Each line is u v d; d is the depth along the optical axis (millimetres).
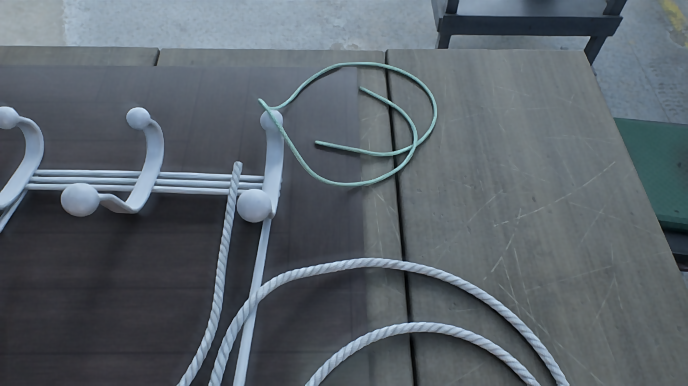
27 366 313
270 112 353
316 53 492
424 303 346
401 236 386
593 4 1391
